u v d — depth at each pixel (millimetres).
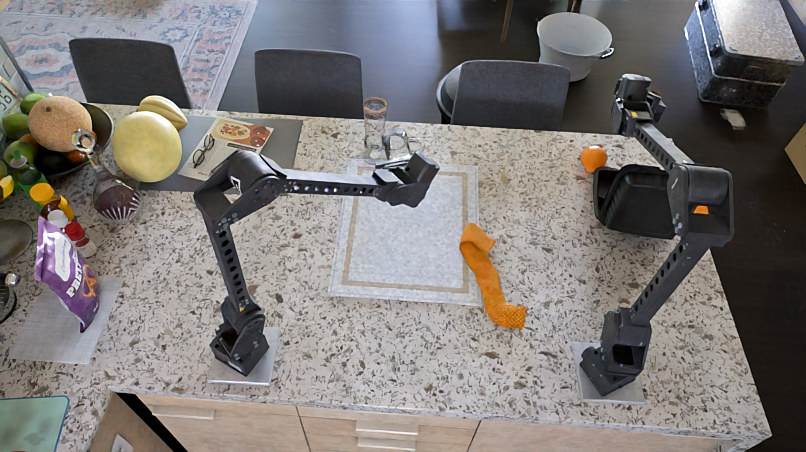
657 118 1468
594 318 1448
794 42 3166
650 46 3708
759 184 2977
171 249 1554
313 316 1436
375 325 1424
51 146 1610
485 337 1409
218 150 1780
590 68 3554
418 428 1475
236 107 3270
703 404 1315
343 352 1378
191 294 1469
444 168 1753
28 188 1524
